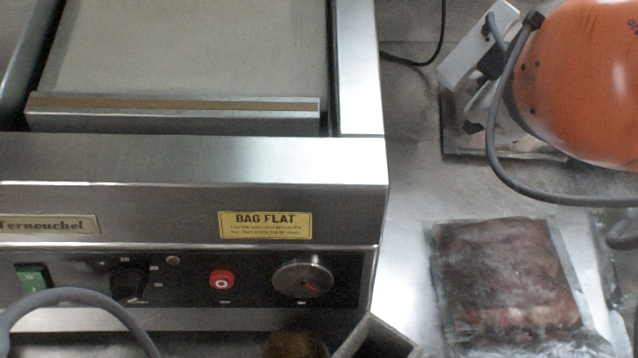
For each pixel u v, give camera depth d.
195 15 0.847
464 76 0.693
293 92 0.769
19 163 0.639
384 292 0.877
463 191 0.980
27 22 0.761
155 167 0.639
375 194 0.637
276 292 0.751
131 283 0.704
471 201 0.969
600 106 0.449
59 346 0.827
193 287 0.743
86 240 0.687
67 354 0.821
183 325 0.805
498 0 0.696
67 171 0.634
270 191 0.634
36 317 0.789
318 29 0.836
